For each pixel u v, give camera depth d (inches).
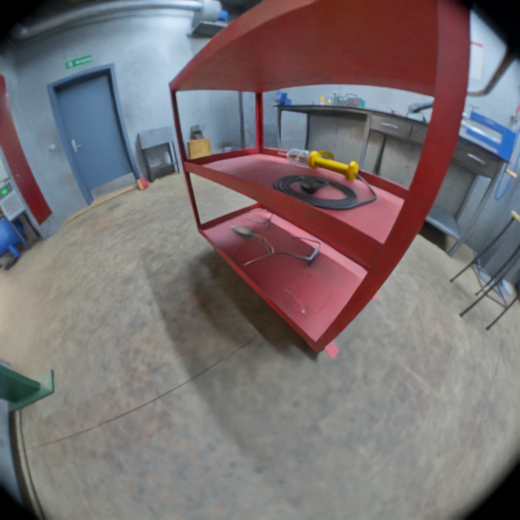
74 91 35.82
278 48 6.84
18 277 32.78
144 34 32.47
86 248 42.44
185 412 15.52
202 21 34.42
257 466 10.77
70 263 37.24
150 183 88.33
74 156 59.47
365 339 21.36
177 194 66.88
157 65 52.08
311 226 10.35
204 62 8.78
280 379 18.79
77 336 21.27
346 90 48.42
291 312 20.71
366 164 63.93
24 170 29.86
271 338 23.15
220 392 17.74
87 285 30.75
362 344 20.88
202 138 89.89
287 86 17.81
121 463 8.57
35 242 53.85
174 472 9.43
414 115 33.69
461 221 36.81
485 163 13.64
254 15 3.58
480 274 25.15
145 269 34.24
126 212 59.17
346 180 19.12
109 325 23.90
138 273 33.39
